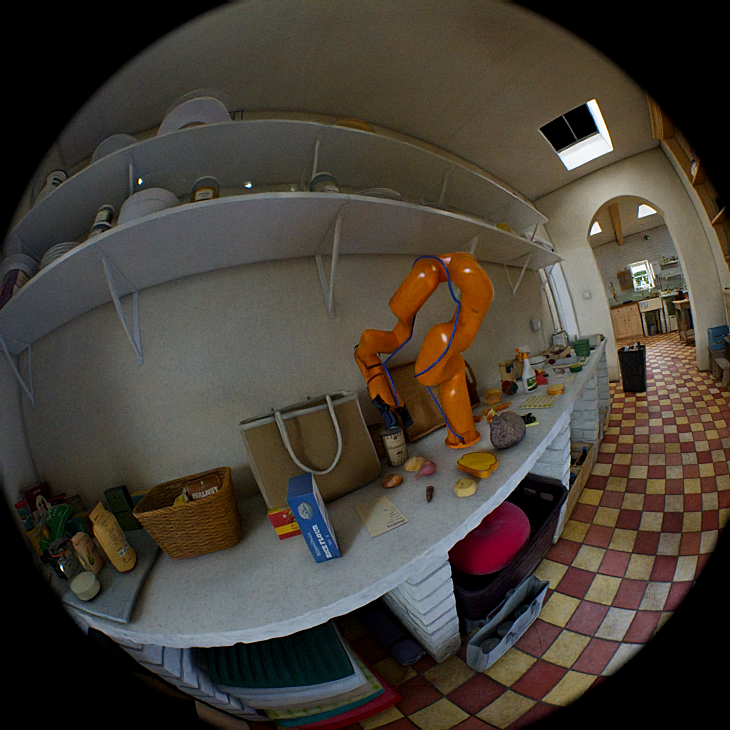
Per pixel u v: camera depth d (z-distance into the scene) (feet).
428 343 2.083
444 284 3.903
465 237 3.260
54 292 0.701
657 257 7.594
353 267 3.112
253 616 0.668
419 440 2.863
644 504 1.662
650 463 2.279
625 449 3.263
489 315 4.448
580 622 0.789
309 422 1.879
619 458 3.171
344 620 2.226
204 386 2.150
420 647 1.440
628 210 5.916
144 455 1.700
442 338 1.947
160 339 1.934
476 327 1.992
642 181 2.627
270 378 2.500
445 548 1.131
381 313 3.240
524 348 3.172
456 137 4.356
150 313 1.877
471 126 3.855
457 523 1.224
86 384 1.362
